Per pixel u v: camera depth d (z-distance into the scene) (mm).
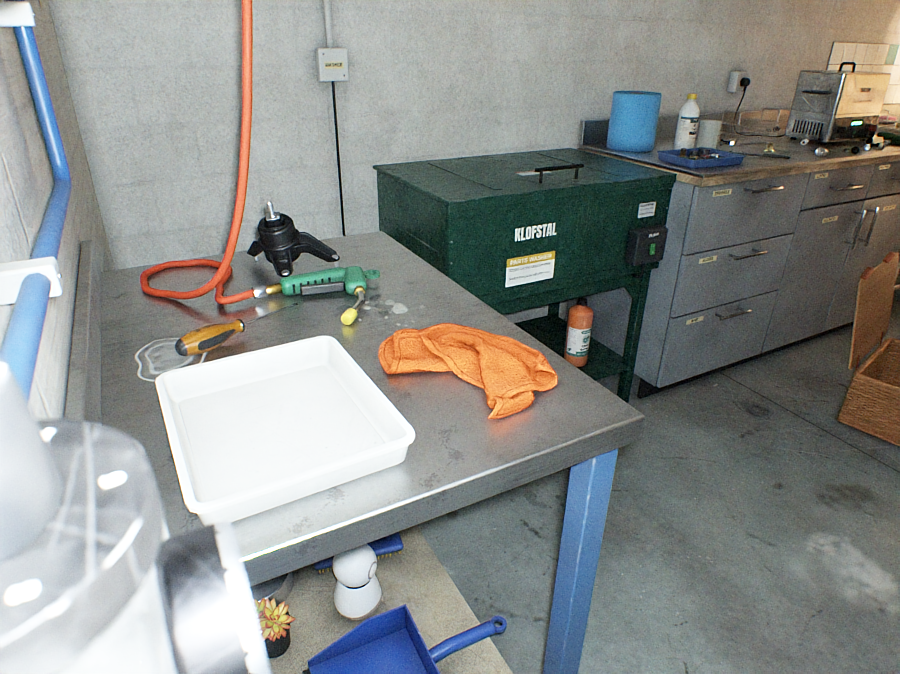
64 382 590
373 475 562
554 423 641
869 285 2069
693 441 2081
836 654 1350
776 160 2072
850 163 2190
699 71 2462
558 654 843
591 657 1348
